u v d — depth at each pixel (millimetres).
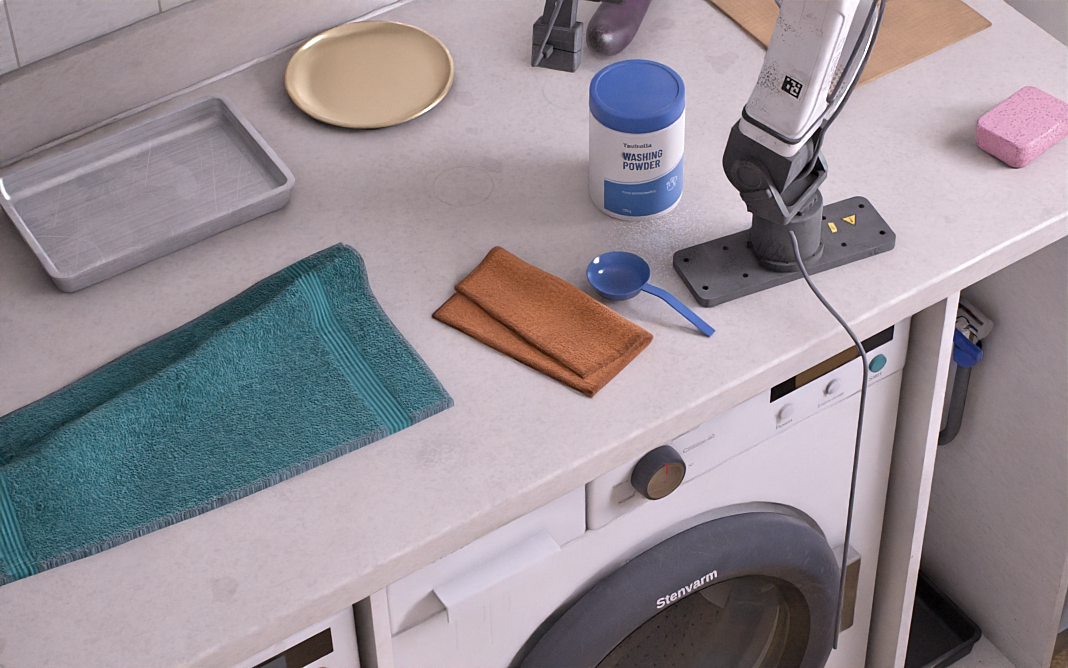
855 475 2125
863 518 2426
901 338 2246
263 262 2130
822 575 2349
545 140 2244
